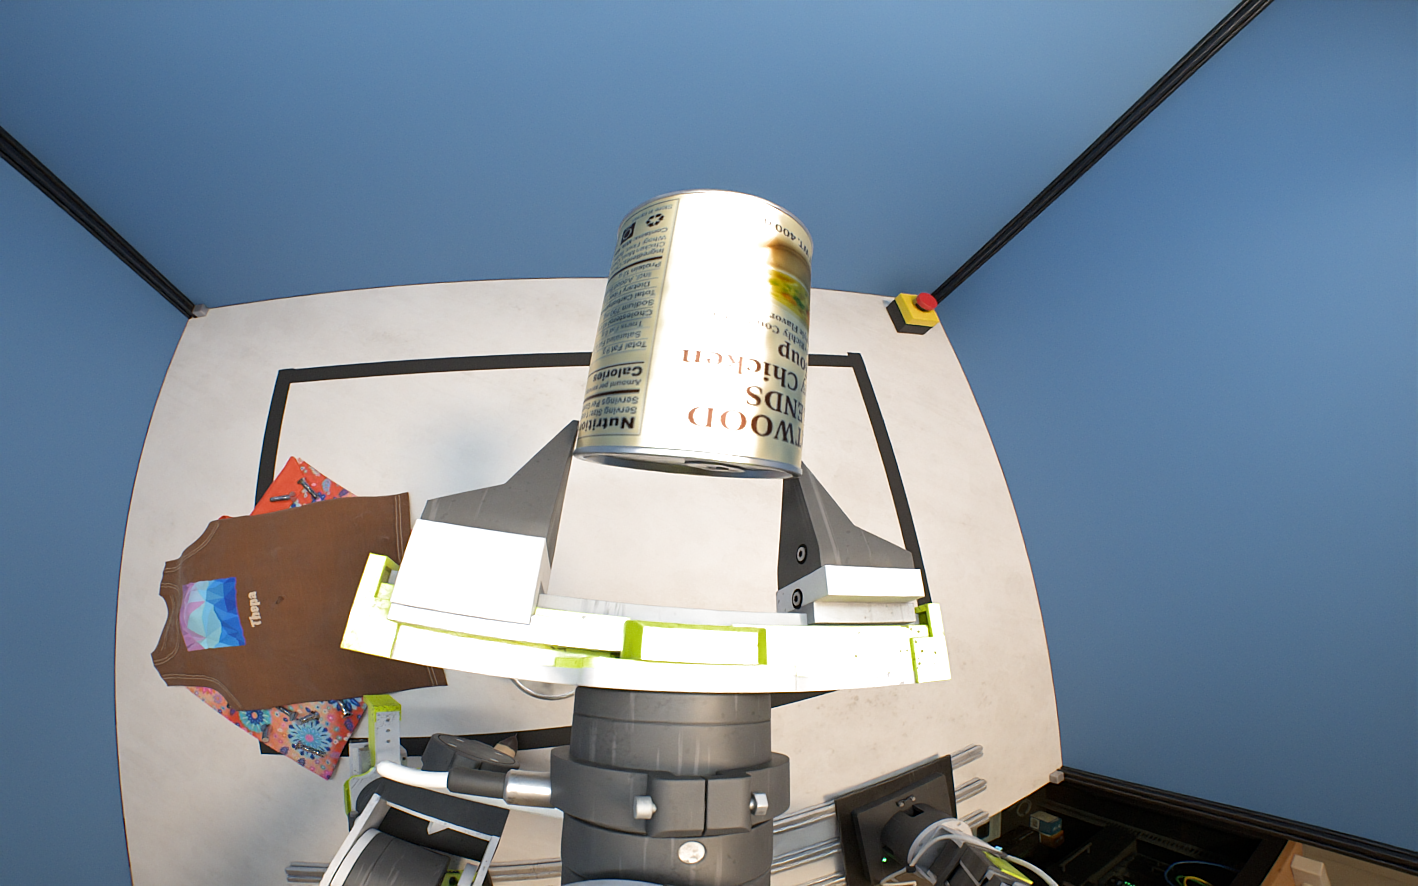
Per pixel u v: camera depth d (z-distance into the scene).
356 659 0.387
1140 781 0.404
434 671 0.424
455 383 0.566
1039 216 0.575
